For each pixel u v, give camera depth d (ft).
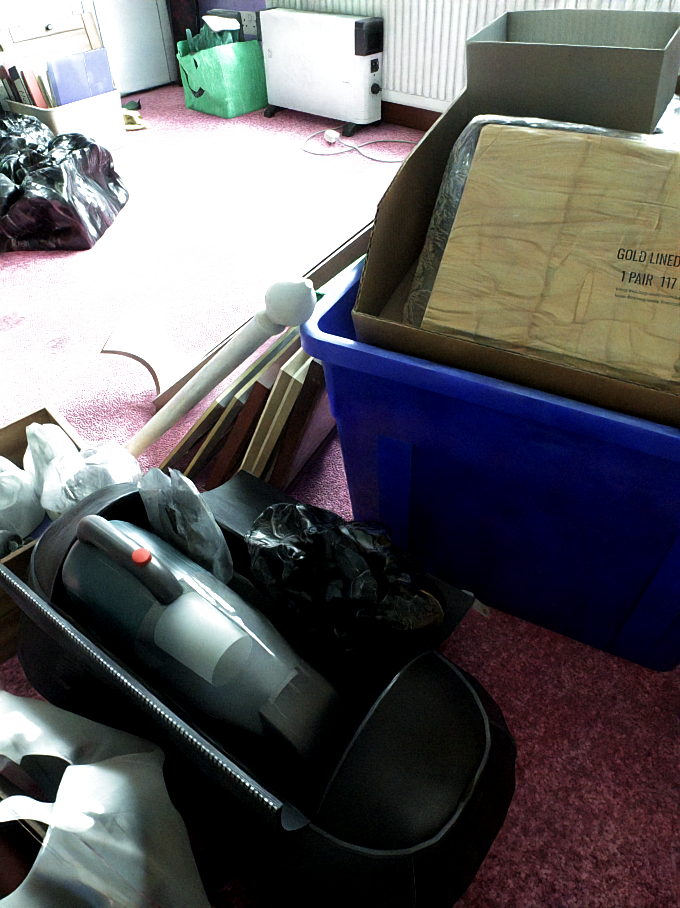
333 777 1.488
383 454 2.343
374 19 6.913
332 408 2.309
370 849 1.471
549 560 2.337
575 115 2.048
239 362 2.318
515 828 2.140
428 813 1.498
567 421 1.753
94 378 4.173
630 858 2.055
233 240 5.642
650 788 2.219
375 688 1.933
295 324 2.022
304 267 5.212
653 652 2.434
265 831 1.585
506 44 1.998
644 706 2.443
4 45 7.894
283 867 1.562
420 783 1.531
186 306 4.816
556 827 2.139
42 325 4.688
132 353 3.802
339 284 2.261
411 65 7.100
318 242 5.539
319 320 2.119
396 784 1.506
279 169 6.941
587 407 1.721
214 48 7.957
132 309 4.808
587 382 1.734
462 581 2.730
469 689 1.755
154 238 5.739
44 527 2.881
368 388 2.132
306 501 3.305
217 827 1.614
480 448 2.077
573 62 1.928
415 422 2.139
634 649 2.459
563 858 2.068
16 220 5.295
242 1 8.642
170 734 1.417
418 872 1.484
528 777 2.267
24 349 4.463
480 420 1.989
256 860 1.621
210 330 4.547
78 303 4.917
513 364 1.815
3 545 2.620
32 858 1.469
